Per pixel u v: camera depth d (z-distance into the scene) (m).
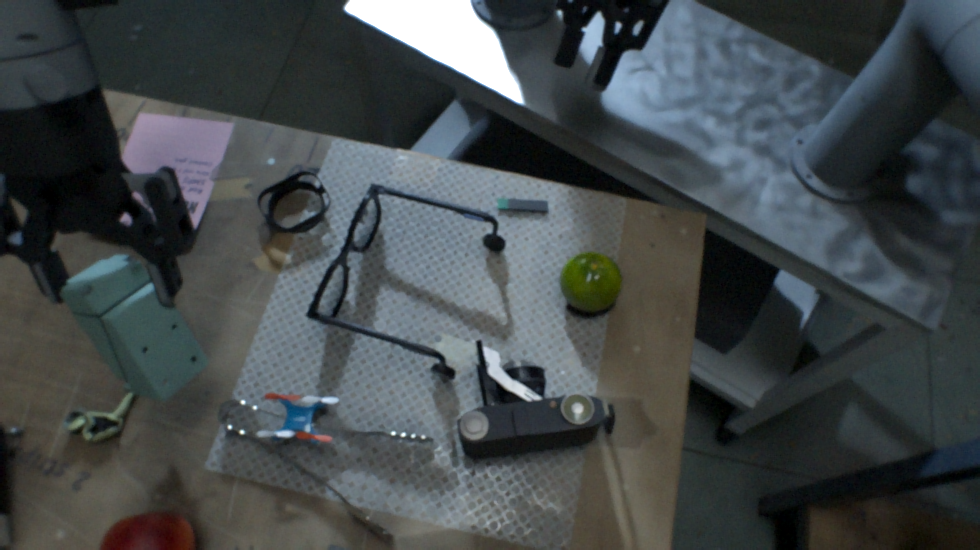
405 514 0.568
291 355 0.621
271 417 0.597
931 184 0.877
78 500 0.561
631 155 0.873
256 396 0.604
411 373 0.619
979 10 0.596
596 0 0.594
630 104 0.907
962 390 1.484
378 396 0.609
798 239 0.833
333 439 0.591
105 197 0.445
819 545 1.128
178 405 0.597
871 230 0.843
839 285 0.825
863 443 1.425
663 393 0.622
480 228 0.684
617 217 0.696
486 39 0.943
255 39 1.802
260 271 0.653
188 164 0.699
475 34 0.946
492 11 0.952
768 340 1.273
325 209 0.657
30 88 0.371
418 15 0.956
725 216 0.845
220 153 0.706
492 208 0.694
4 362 0.605
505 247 0.676
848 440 1.426
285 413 0.599
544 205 0.691
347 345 0.627
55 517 0.554
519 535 0.566
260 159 0.706
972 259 1.622
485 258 0.670
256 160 0.705
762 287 1.205
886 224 0.848
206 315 0.633
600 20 0.968
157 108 0.727
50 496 0.561
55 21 0.380
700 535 1.333
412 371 0.619
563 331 0.642
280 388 0.608
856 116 0.762
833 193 0.852
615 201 0.704
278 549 0.552
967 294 1.582
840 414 1.449
